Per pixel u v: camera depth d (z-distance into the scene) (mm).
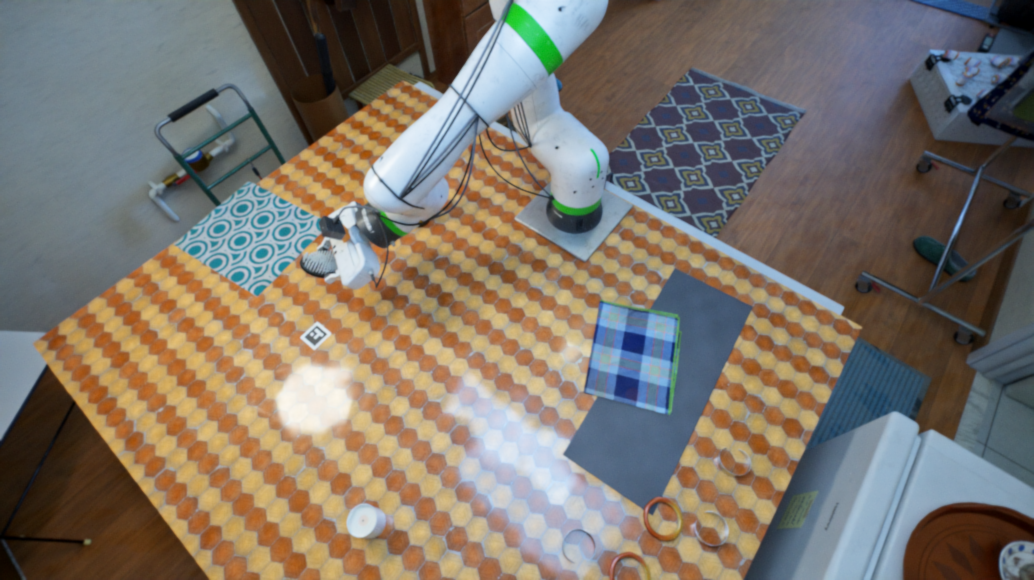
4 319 1771
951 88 2464
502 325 1149
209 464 999
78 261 1864
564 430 1015
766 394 1043
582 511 932
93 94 1624
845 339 1105
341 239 983
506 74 770
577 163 1087
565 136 1113
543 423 1024
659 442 993
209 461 1002
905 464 903
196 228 1332
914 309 2008
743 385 1055
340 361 1112
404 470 982
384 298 1198
